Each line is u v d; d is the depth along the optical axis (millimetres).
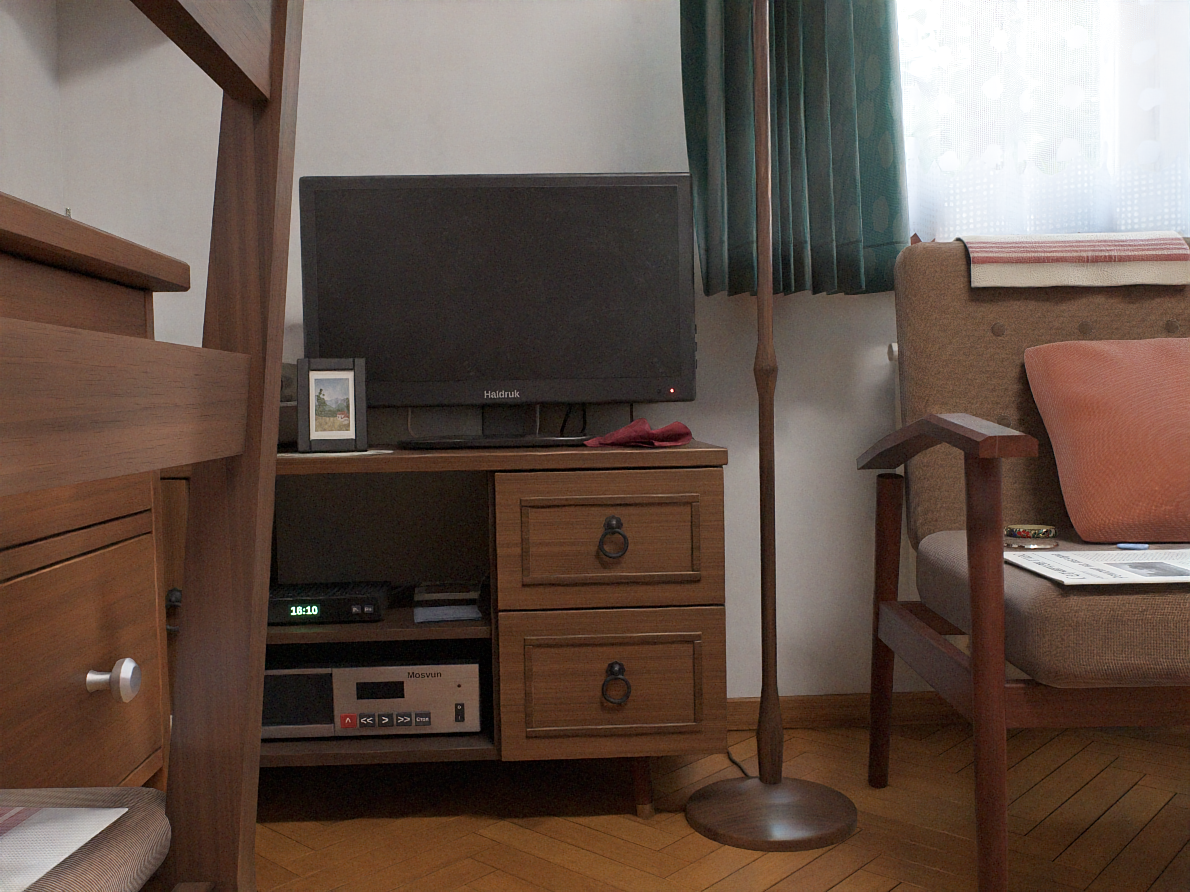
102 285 759
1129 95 2018
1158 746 1857
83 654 714
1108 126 1848
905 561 1945
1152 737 1906
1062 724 1161
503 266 1690
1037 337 1602
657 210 1697
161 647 858
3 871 396
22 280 641
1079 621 1115
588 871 1415
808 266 1692
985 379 1596
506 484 1497
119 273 745
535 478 1498
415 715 1569
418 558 1974
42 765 652
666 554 1512
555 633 1510
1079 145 1802
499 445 1627
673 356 1709
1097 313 1604
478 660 1597
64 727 683
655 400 1714
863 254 1772
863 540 2010
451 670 1574
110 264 714
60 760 677
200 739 497
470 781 1760
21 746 627
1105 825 1525
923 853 1447
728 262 1766
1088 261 1588
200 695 496
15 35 1748
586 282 1698
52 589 672
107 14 1903
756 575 2004
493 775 1787
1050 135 1836
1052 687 1159
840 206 1734
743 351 1983
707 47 1745
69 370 305
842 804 1565
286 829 1574
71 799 493
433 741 1566
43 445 293
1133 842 1465
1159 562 1227
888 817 1574
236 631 495
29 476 286
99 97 1909
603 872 1411
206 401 431
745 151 1686
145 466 370
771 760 1563
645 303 1703
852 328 1990
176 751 497
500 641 1507
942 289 1615
